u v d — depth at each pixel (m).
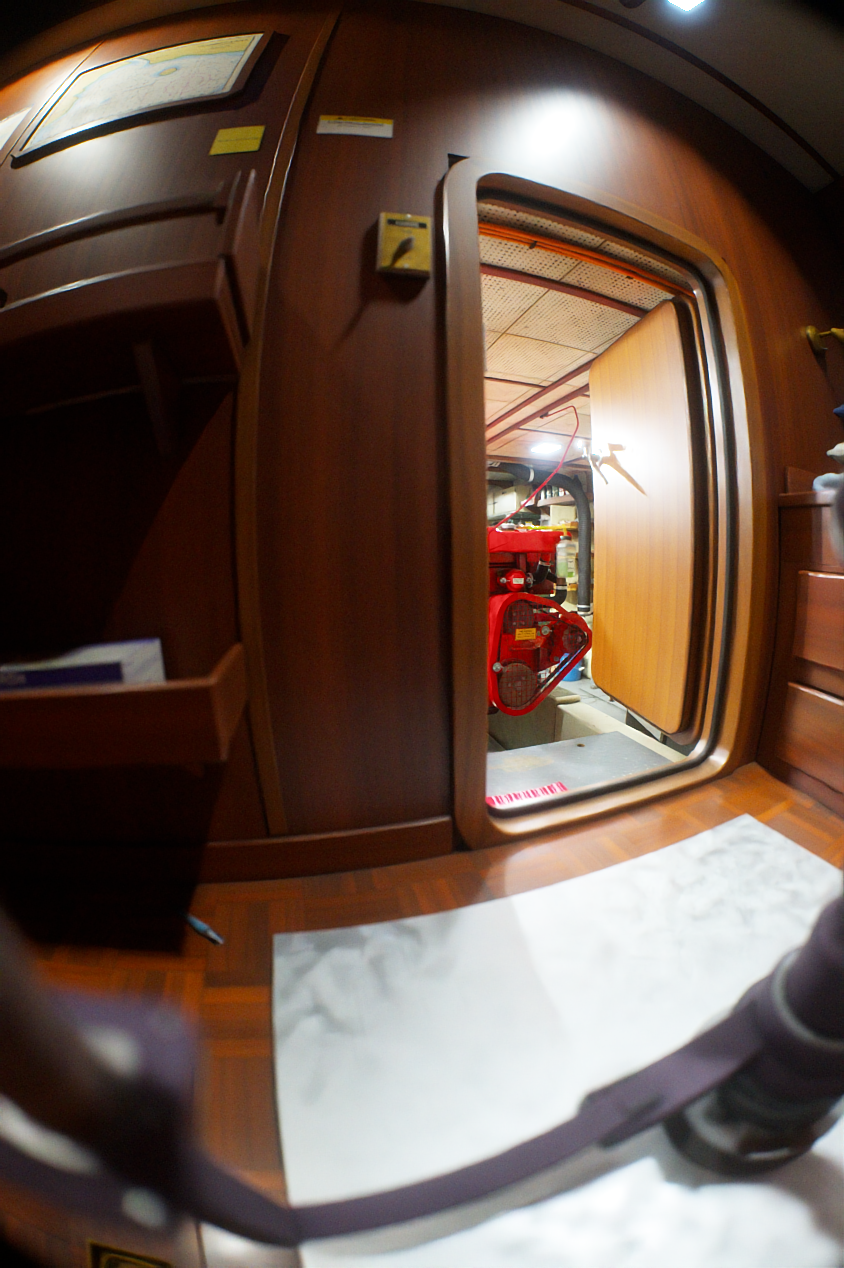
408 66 0.342
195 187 0.341
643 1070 0.161
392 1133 0.211
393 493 0.523
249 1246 0.087
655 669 1.036
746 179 0.586
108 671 0.331
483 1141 0.204
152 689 0.314
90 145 0.231
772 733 0.790
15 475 0.367
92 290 0.224
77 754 0.299
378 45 0.303
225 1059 0.271
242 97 0.293
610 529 1.236
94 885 0.468
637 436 1.021
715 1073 0.155
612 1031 0.301
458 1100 0.245
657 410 0.910
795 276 0.677
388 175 0.417
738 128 0.534
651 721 1.058
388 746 0.580
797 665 0.721
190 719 0.327
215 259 0.255
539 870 0.584
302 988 0.360
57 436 0.378
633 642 1.143
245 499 0.470
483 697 0.593
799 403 0.721
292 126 0.343
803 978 0.163
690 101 0.488
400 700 0.574
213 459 0.452
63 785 0.452
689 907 0.449
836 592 0.594
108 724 0.305
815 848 0.519
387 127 0.386
